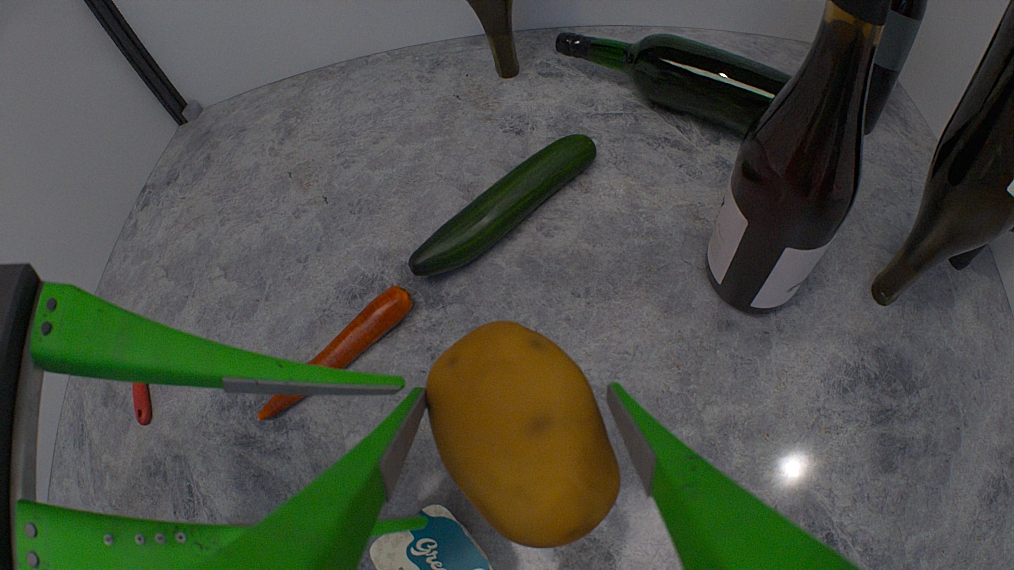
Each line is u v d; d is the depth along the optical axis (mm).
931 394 238
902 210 317
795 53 446
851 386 265
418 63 545
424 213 414
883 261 301
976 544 161
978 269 265
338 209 441
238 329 398
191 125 647
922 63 330
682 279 336
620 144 411
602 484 139
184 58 550
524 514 139
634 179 388
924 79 336
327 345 345
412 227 409
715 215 356
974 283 261
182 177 564
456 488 297
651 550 252
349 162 473
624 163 399
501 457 138
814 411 266
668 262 345
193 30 502
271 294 409
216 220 486
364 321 342
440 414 148
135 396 372
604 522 267
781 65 436
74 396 416
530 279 361
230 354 118
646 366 311
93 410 396
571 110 445
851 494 229
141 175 588
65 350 83
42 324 80
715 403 288
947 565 166
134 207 574
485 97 480
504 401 137
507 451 136
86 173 463
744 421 277
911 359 257
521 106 461
